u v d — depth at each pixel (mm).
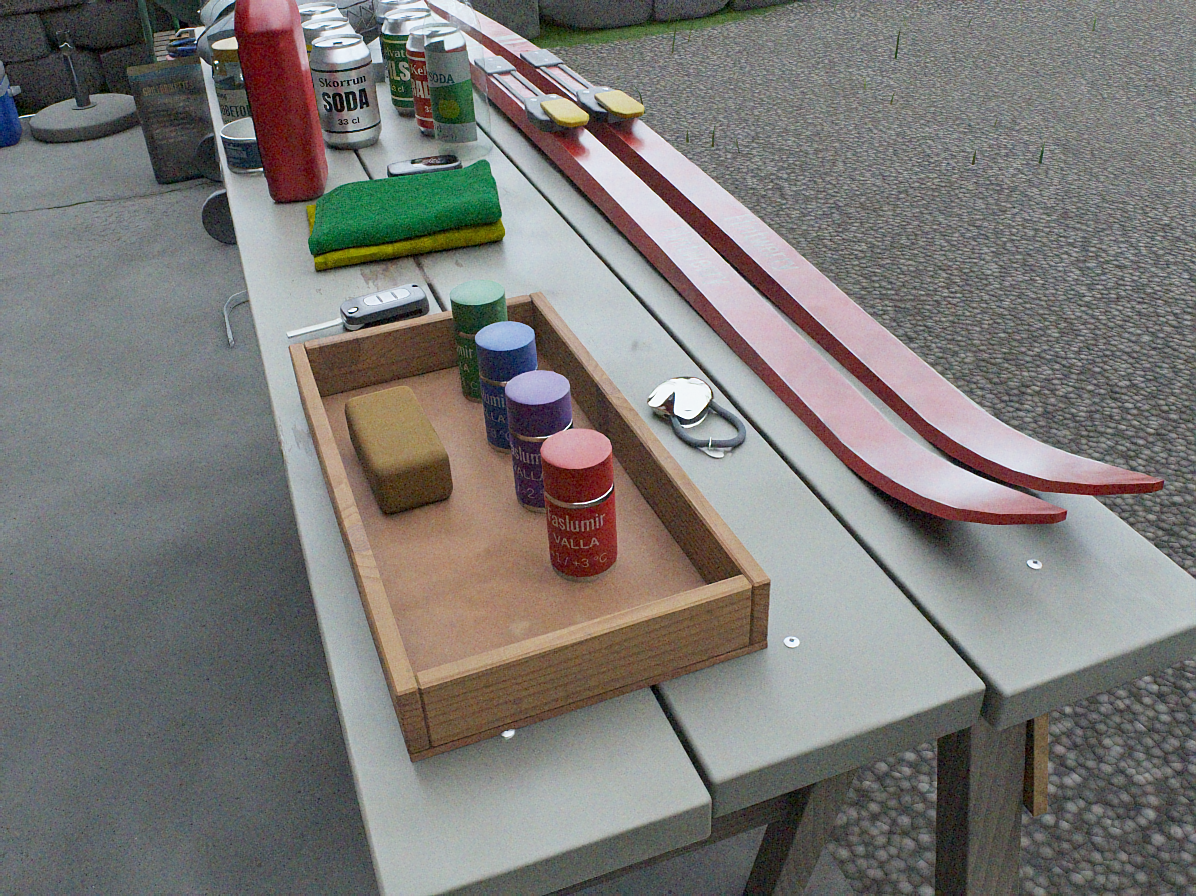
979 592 556
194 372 2285
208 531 1824
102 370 2314
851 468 647
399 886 430
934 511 572
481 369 647
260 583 1706
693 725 493
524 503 623
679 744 484
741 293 812
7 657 1589
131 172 3390
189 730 1457
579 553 559
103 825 1331
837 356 757
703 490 640
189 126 3205
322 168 1075
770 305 832
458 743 486
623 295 858
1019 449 627
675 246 875
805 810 971
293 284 905
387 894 427
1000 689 502
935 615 544
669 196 986
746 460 663
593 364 679
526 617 550
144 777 1392
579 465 529
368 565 527
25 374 2316
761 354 743
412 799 465
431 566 586
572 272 897
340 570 595
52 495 1933
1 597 1704
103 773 1400
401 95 1263
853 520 610
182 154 3236
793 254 859
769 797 487
